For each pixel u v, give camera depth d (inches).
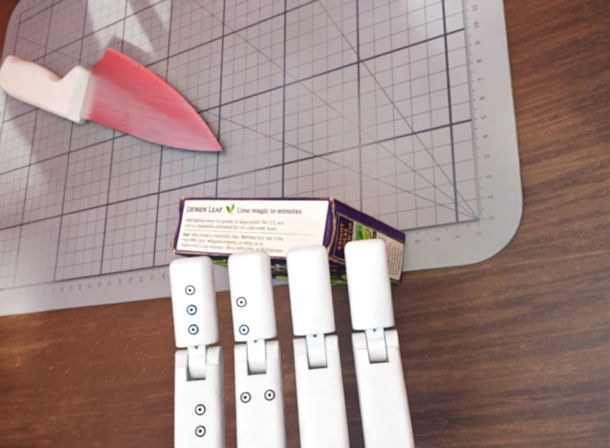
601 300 9.87
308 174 13.52
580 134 10.67
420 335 11.39
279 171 14.00
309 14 14.62
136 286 15.67
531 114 11.23
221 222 10.77
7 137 20.84
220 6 16.43
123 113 16.98
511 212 10.89
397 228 12.03
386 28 13.30
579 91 10.85
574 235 10.34
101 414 15.44
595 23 10.96
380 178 12.50
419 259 11.62
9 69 20.45
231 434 13.16
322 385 7.75
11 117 21.01
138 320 15.51
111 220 16.82
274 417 7.63
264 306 8.01
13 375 17.80
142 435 14.53
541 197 10.78
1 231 19.68
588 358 9.78
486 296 10.90
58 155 18.92
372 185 12.56
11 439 17.19
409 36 12.93
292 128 14.08
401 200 12.12
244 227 10.44
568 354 9.96
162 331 14.97
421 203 11.87
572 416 9.70
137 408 14.82
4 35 23.00
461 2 12.44
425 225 11.72
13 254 19.00
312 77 14.11
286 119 14.25
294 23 14.82
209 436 7.59
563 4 11.37
